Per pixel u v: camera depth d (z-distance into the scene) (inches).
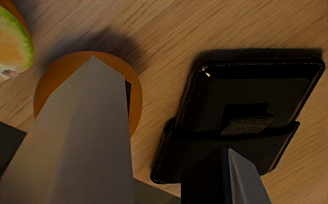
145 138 13.49
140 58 11.37
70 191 2.56
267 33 11.65
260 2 10.93
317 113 14.33
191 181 4.24
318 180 17.15
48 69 10.16
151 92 12.25
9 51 9.15
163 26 10.85
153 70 11.73
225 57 11.92
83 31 10.48
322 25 11.84
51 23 10.16
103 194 2.72
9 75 9.66
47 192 2.46
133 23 10.61
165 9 10.53
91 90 3.33
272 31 11.64
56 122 3.20
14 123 12.01
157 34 10.97
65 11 10.03
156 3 10.37
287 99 12.56
